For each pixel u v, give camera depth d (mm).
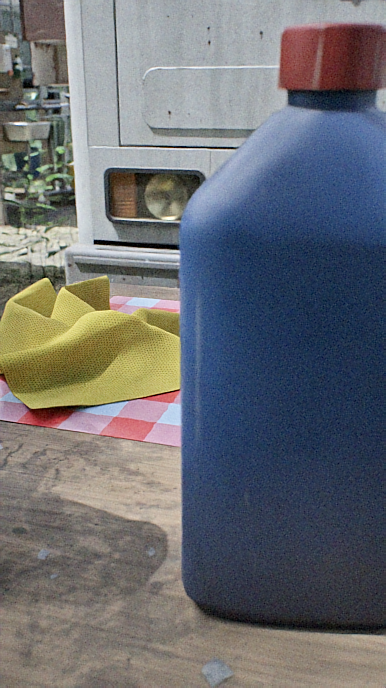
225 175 230
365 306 228
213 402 249
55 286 3928
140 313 546
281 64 227
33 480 393
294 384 241
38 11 3701
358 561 266
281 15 1711
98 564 322
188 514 276
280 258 225
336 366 237
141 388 506
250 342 237
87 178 2020
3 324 587
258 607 279
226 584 277
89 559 326
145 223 2002
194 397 253
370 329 231
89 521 355
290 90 230
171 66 1834
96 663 266
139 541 339
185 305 244
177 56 1820
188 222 233
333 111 220
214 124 1851
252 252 225
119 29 1840
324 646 274
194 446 261
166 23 1799
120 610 294
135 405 486
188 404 257
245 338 237
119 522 354
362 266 223
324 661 267
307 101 224
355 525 260
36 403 474
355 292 227
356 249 222
